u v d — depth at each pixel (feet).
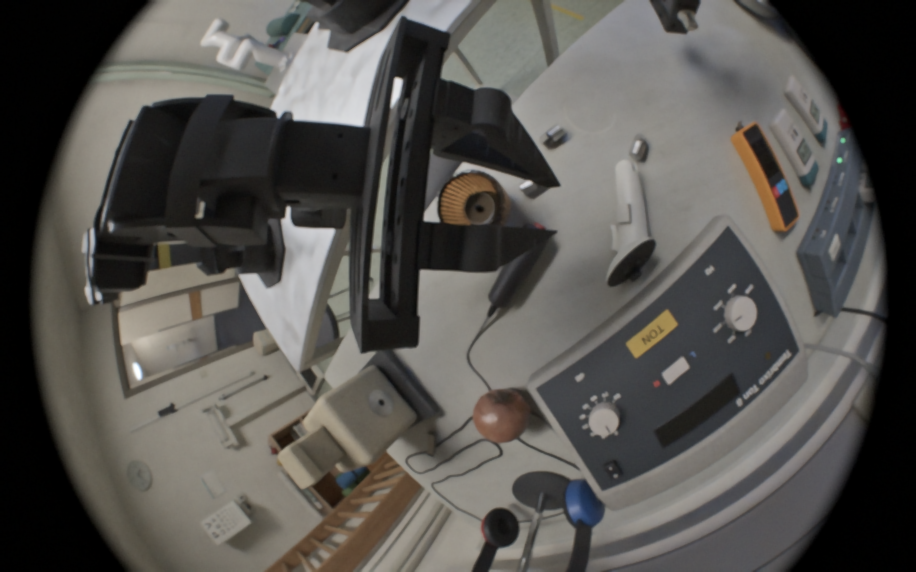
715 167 0.508
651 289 0.663
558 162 0.784
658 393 0.615
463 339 1.118
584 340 0.826
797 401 0.310
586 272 0.837
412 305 0.320
